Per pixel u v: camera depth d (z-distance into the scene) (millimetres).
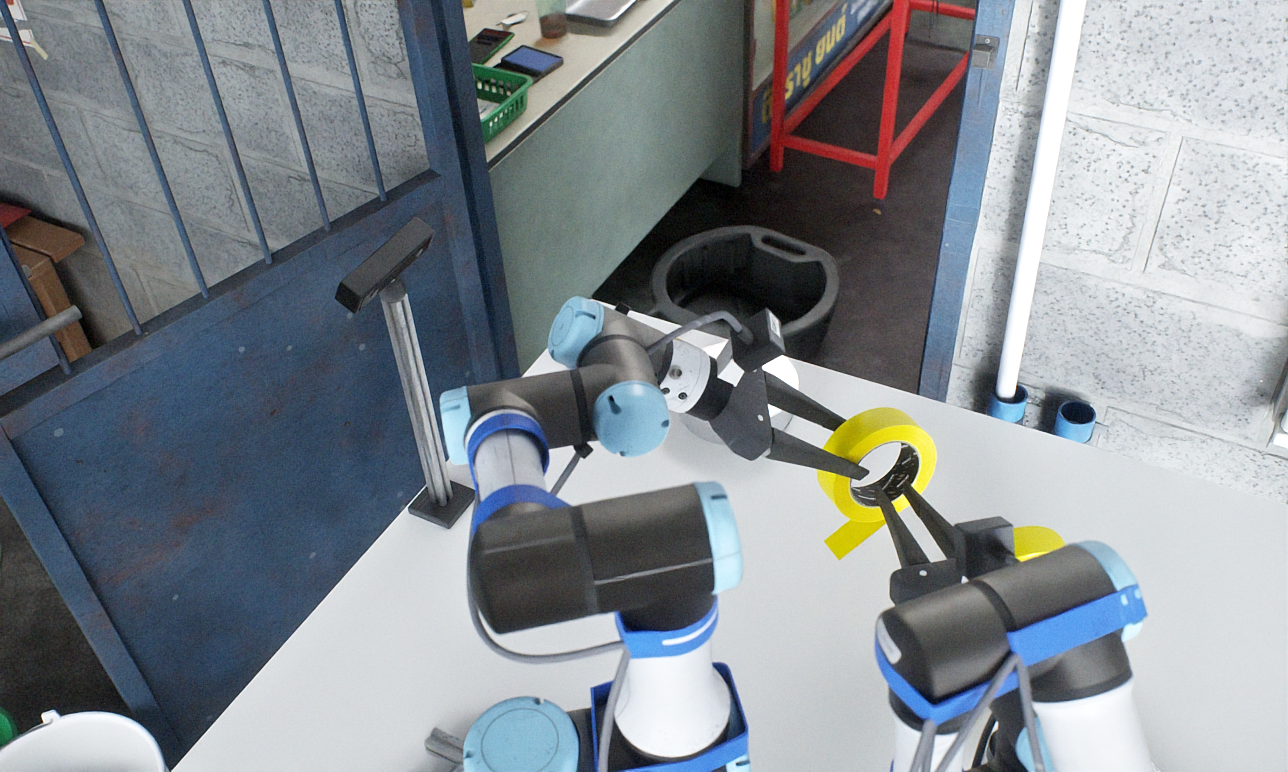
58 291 2771
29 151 2581
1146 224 1410
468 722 1191
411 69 1787
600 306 1028
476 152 2002
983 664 776
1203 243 1386
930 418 1475
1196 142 1319
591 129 2492
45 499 1633
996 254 1533
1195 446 1564
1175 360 1500
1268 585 1262
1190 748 1128
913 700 784
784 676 1210
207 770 1168
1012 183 1460
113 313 2848
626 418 938
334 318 1876
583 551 755
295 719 1205
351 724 1197
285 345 1827
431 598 1309
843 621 1256
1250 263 1372
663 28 2646
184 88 2169
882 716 1171
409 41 1751
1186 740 1134
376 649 1263
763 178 3451
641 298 3063
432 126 1831
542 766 892
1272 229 1335
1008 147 1433
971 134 1448
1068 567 809
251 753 1179
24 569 2492
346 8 1843
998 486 1386
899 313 2960
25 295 1463
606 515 769
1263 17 1204
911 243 3174
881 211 3292
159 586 1854
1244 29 1220
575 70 2381
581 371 965
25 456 1581
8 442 1532
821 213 3302
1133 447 1615
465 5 2618
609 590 759
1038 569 811
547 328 2580
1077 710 797
